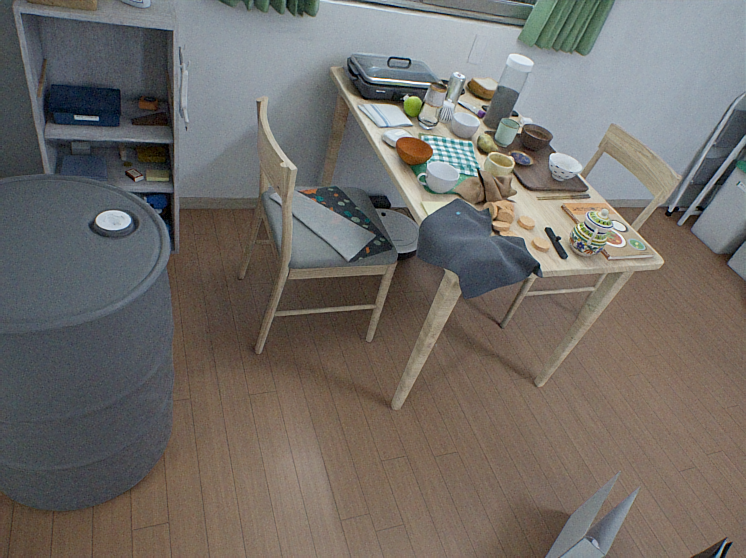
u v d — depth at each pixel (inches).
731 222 122.85
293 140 91.34
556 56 96.09
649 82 107.38
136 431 51.09
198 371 70.77
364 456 67.51
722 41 105.83
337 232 70.10
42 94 67.70
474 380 80.88
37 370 39.25
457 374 80.95
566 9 87.16
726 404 90.12
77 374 41.00
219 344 74.69
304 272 67.21
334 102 88.75
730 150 131.15
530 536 65.00
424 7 83.53
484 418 76.19
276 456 64.77
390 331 84.13
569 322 96.01
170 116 76.33
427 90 79.21
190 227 90.66
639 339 97.18
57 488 50.50
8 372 38.84
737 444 84.07
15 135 76.69
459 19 86.59
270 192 73.40
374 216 75.04
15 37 68.36
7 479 49.94
